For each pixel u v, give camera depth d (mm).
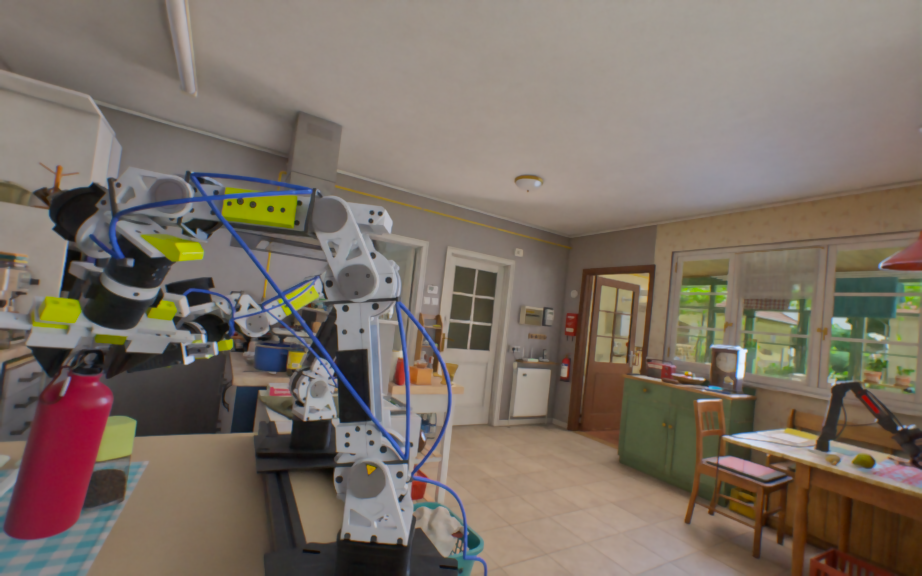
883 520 2473
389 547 451
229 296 835
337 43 2022
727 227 3833
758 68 1865
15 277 1936
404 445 509
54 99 2307
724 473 2711
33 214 2139
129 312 497
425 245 4405
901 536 2403
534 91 2246
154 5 1895
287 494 714
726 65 1869
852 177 2858
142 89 2731
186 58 2190
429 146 3135
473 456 3783
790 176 2953
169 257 471
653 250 4468
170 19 1890
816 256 3229
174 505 711
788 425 3165
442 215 4522
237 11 1873
